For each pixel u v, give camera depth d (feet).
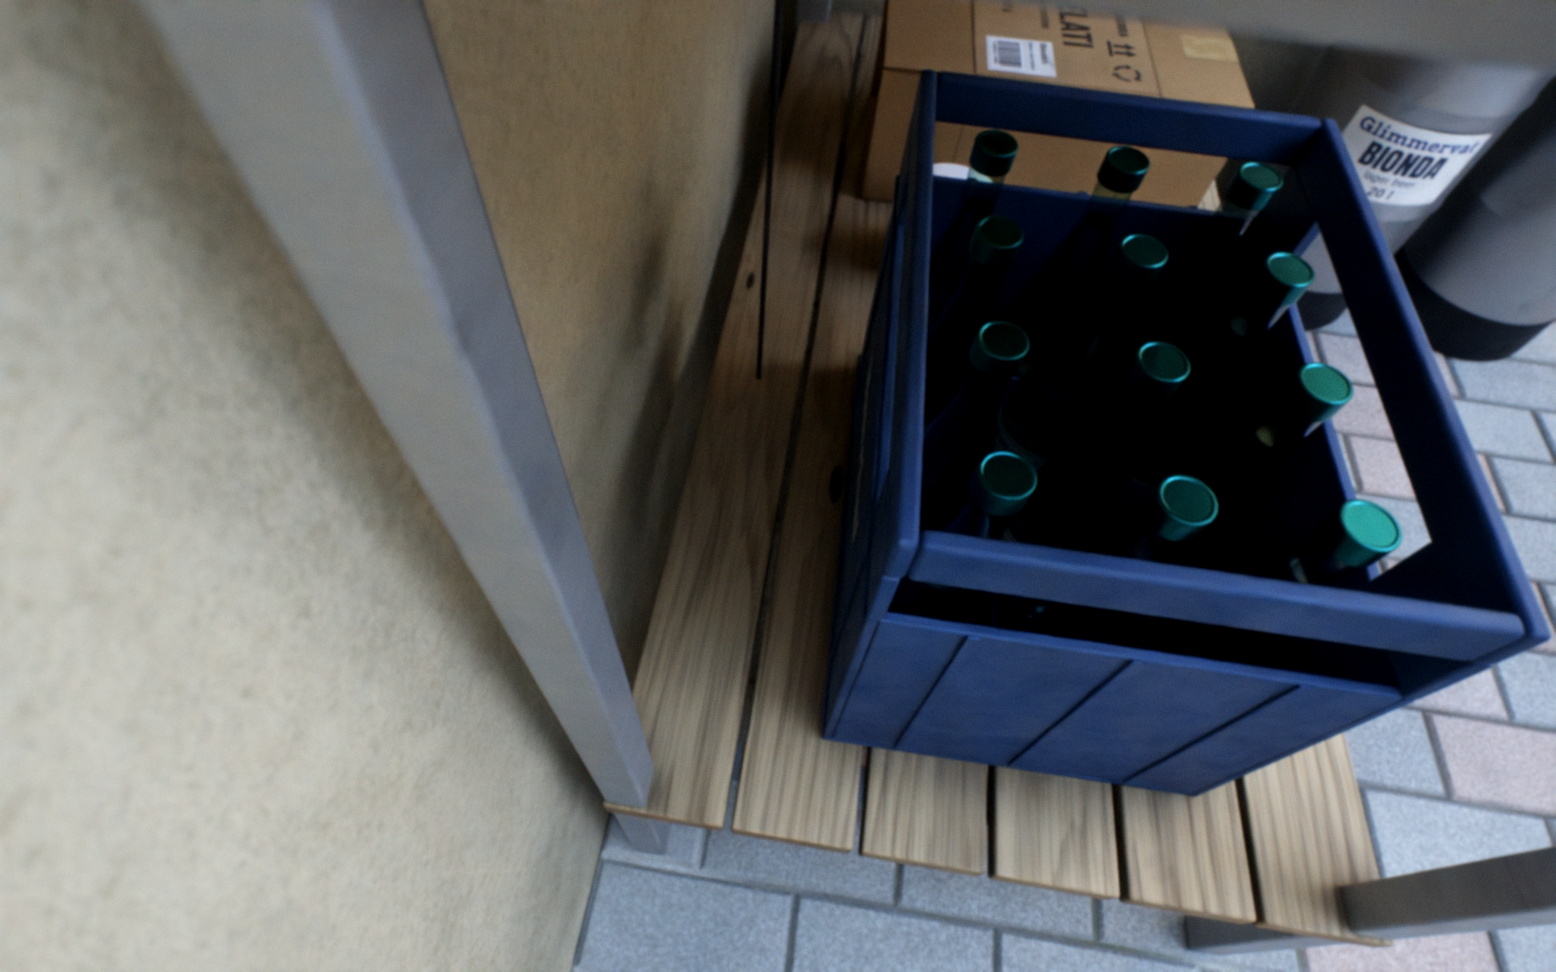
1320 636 1.252
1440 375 1.435
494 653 1.377
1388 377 1.526
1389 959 2.584
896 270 1.923
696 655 2.196
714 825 1.969
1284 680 1.409
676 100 2.087
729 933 2.536
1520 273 3.627
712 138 2.688
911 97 2.880
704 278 2.966
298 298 0.731
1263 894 1.940
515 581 0.929
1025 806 2.023
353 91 0.426
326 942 0.960
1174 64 2.902
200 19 0.401
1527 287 3.656
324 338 0.778
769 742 2.079
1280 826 2.025
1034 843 1.977
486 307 0.626
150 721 0.633
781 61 4.402
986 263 1.676
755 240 3.111
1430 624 1.177
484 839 1.474
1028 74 2.820
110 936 0.626
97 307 0.532
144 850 0.648
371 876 1.049
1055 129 1.941
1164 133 1.912
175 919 0.696
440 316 0.564
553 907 2.105
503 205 1.136
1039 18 3.031
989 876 1.979
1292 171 1.961
